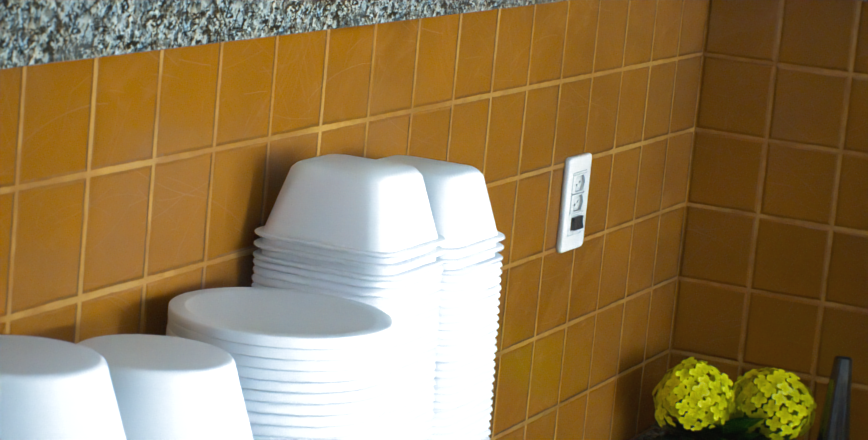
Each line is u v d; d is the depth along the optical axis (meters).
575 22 3.082
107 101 2.131
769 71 3.507
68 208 2.102
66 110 2.076
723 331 3.580
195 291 2.288
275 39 2.386
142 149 2.196
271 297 2.298
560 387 3.235
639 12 3.283
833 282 3.506
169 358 2.043
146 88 2.186
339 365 2.166
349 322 2.227
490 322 2.550
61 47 2.026
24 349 1.893
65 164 2.087
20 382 1.815
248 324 2.182
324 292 2.345
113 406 1.876
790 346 3.543
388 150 2.653
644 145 3.382
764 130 3.520
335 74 2.512
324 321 2.221
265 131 2.397
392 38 2.619
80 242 2.128
